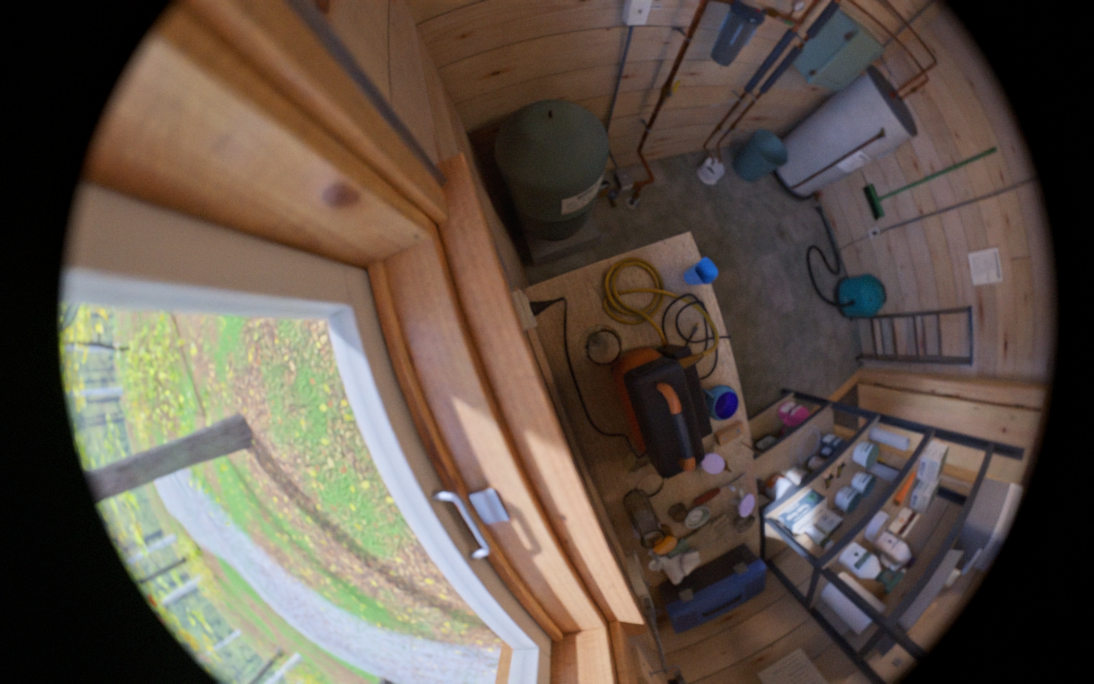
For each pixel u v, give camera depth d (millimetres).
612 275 783
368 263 238
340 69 90
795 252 1689
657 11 535
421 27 427
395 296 251
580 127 718
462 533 220
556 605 237
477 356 269
